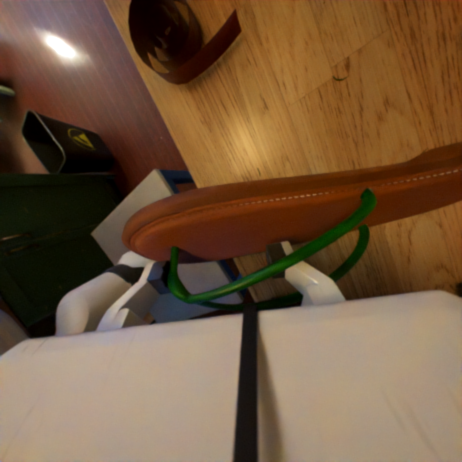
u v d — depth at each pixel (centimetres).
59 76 128.4
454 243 16.5
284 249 10.0
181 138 22.0
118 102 119.6
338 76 15.4
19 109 153.2
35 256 84.7
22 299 75.9
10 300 73.0
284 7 15.1
